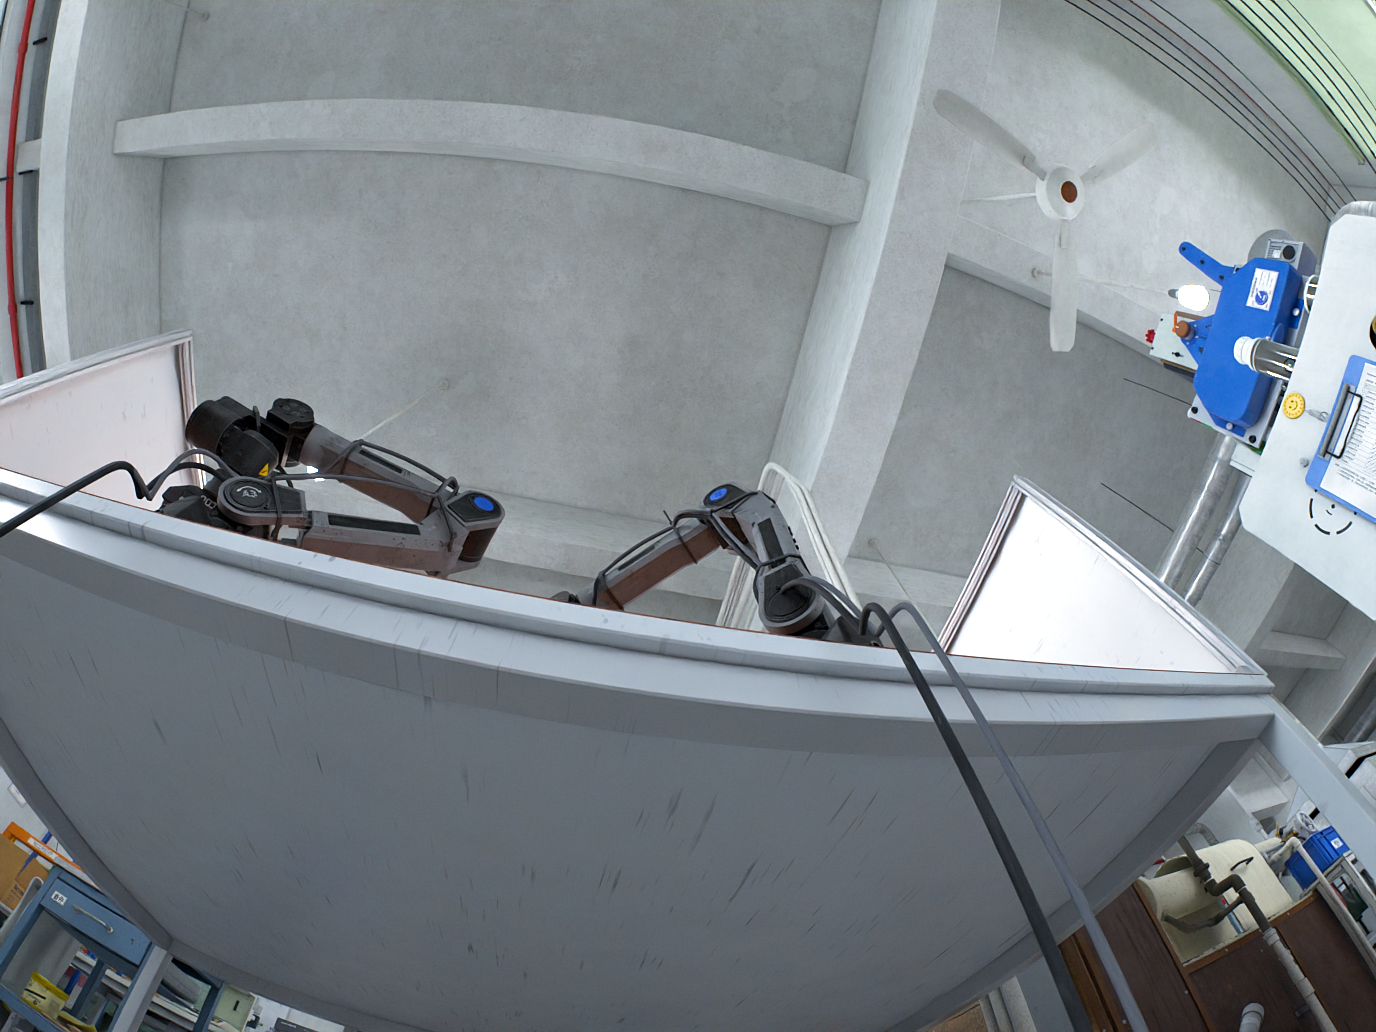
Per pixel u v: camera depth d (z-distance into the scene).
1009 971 0.559
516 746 0.349
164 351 0.749
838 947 0.514
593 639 0.307
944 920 0.500
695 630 0.320
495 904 0.459
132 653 0.332
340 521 0.522
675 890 0.435
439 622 0.295
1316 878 0.780
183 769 0.397
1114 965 0.116
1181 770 0.403
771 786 0.366
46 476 0.528
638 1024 0.656
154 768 0.404
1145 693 0.342
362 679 0.281
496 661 0.278
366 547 0.536
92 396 0.604
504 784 0.368
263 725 0.355
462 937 0.506
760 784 0.365
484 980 0.576
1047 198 1.740
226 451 0.514
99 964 0.824
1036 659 0.786
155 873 0.544
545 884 0.434
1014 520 0.916
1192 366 1.155
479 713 0.336
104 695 0.360
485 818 0.389
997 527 0.926
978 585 0.976
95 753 0.409
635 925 0.471
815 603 0.464
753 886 0.434
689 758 0.351
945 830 0.405
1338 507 0.466
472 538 0.661
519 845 0.405
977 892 0.472
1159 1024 0.544
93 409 0.610
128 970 0.769
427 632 0.285
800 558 0.576
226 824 0.435
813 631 0.452
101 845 0.537
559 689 0.279
